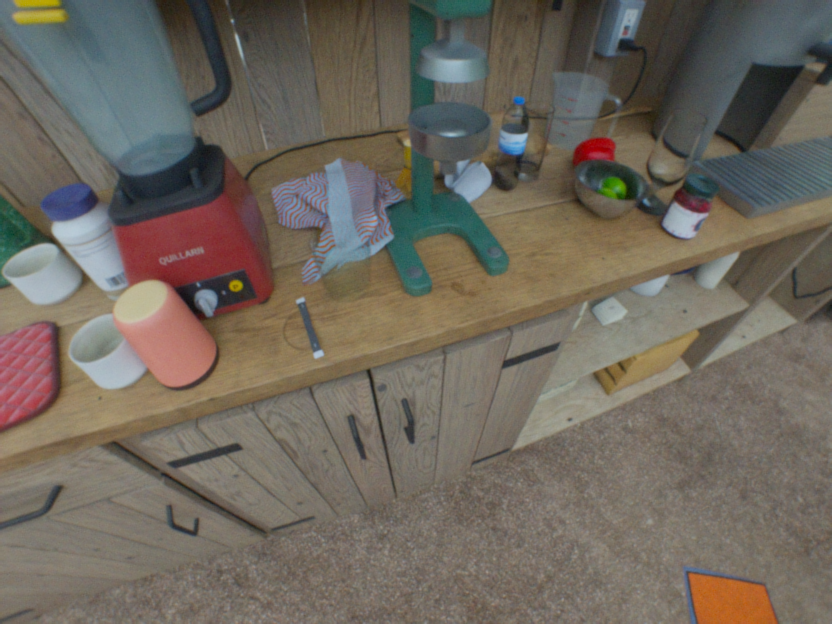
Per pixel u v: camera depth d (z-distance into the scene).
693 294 1.159
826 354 1.583
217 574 1.083
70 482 0.527
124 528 0.707
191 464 0.605
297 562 1.115
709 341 1.314
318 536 1.165
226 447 0.596
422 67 0.404
